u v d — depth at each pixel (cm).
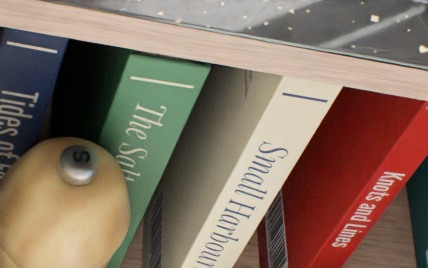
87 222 45.2
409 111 47.8
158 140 48.4
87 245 45.8
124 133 48.0
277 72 31.3
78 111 55.4
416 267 66.9
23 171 45.7
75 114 56.2
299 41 27.5
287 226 60.4
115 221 46.2
